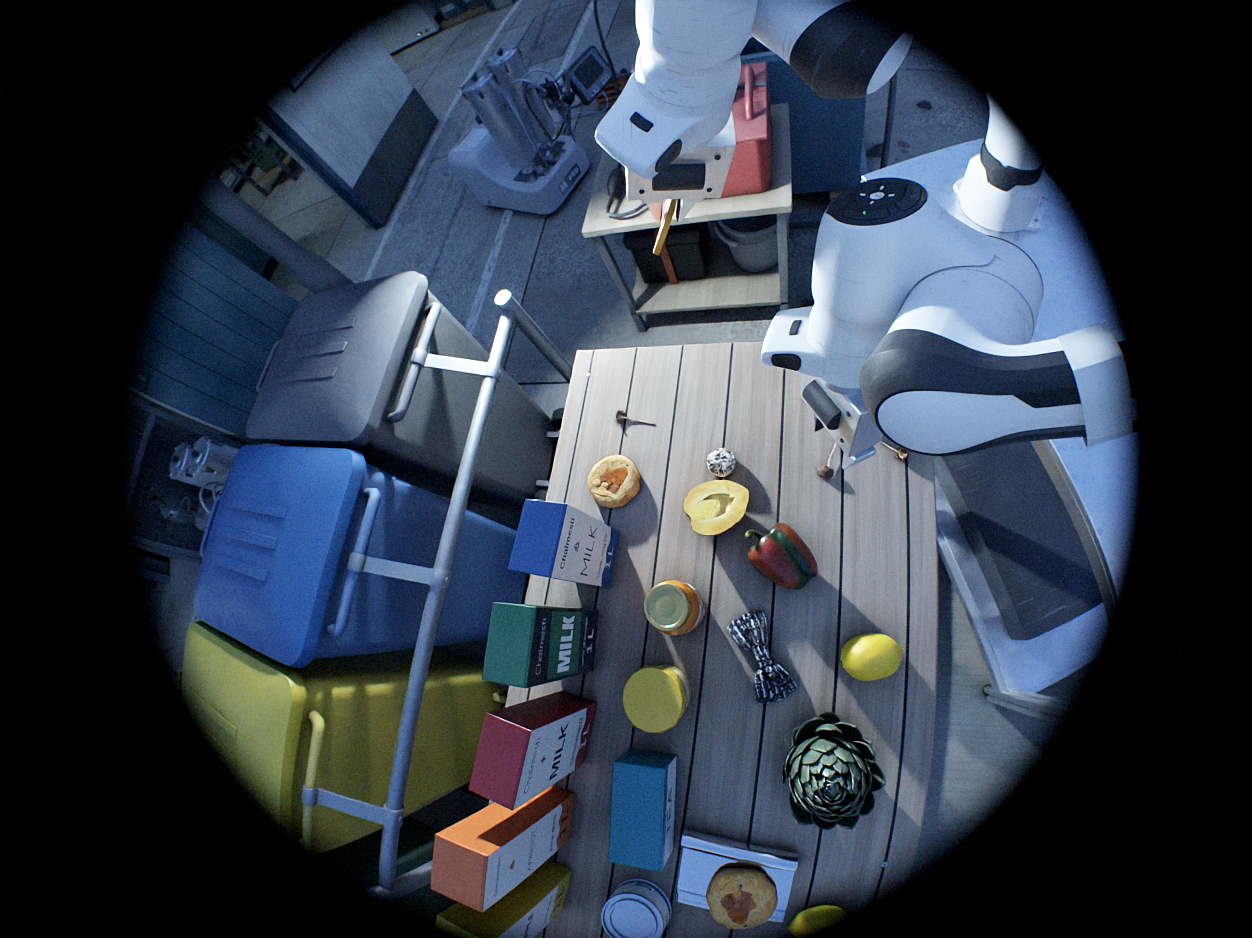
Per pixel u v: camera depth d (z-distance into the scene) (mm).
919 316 282
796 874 493
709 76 305
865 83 281
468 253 2466
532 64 3115
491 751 476
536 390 1967
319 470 910
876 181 305
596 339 1955
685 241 1521
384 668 1119
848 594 593
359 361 984
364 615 952
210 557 952
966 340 251
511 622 521
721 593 648
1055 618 920
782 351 436
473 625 1345
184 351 1766
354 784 901
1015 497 1041
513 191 2252
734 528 673
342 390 968
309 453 961
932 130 1775
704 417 749
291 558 851
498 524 1477
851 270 316
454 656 1571
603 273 2074
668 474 735
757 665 600
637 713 559
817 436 679
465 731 1309
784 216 1214
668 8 249
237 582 883
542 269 2217
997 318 258
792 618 606
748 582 641
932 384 256
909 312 295
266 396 1078
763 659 583
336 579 881
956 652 1170
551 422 1728
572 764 584
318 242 3204
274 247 1135
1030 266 276
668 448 751
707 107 333
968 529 1106
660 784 525
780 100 1395
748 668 603
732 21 255
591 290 2062
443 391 1174
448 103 3331
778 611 615
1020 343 262
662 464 745
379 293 1051
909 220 276
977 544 1078
